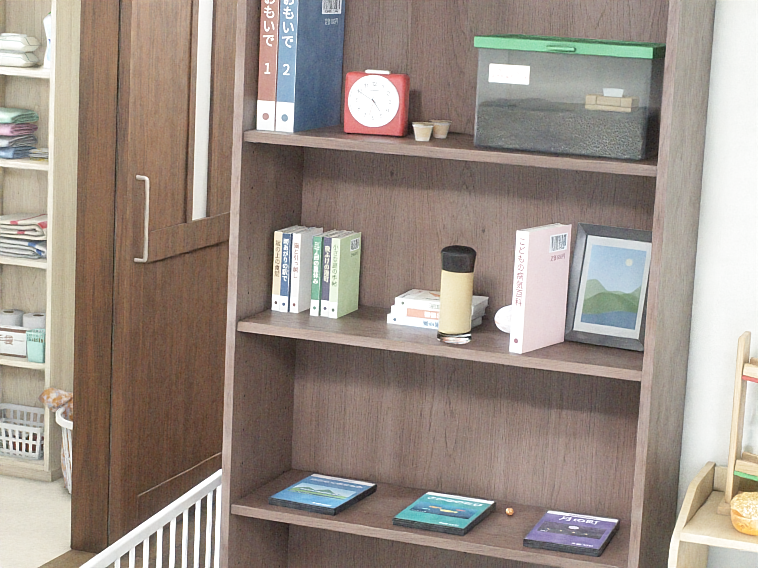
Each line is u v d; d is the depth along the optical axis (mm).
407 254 3512
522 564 3521
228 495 3405
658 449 3197
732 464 3228
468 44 3409
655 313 3067
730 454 3226
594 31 3321
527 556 3218
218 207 5862
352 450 3613
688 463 3399
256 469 3506
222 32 5755
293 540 3689
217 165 5823
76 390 5439
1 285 6456
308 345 3614
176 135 5539
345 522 3336
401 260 3518
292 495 3437
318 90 3395
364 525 3324
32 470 6217
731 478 3232
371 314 3474
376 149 3208
